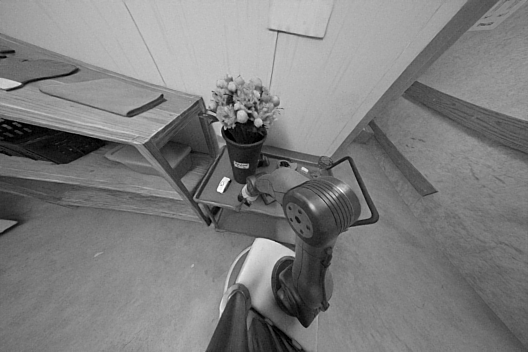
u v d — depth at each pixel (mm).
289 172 235
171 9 519
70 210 1250
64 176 807
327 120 728
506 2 1681
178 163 783
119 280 1011
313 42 514
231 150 526
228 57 582
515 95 1408
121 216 1256
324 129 771
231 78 416
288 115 736
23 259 1057
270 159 915
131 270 1045
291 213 194
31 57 638
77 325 903
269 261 459
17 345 872
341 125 740
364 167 2259
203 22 523
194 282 1037
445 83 1845
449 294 1296
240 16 496
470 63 1718
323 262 211
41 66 594
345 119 712
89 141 976
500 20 1659
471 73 1680
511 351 1171
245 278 422
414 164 1882
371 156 2498
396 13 461
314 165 921
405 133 2088
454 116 1654
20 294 968
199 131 922
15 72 539
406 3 450
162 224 1251
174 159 791
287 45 528
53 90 507
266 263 454
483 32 1730
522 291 1210
